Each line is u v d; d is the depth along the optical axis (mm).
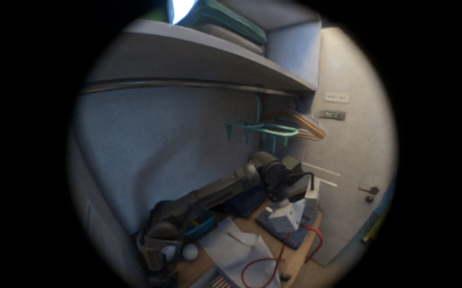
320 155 827
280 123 905
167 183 581
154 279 277
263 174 269
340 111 659
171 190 608
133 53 148
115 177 407
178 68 275
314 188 259
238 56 212
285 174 279
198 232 614
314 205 234
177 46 154
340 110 657
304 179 742
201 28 214
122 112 372
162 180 558
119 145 394
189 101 543
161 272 318
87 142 312
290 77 378
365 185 644
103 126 339
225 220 676
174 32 124
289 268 436
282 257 485
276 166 260
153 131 472
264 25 650
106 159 371
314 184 274
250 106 857
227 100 697
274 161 265
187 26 234
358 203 694
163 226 218
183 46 156
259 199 786
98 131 331
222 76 409
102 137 345
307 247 514
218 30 226
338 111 667
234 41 267
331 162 783
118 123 372
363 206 670
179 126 546
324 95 697
